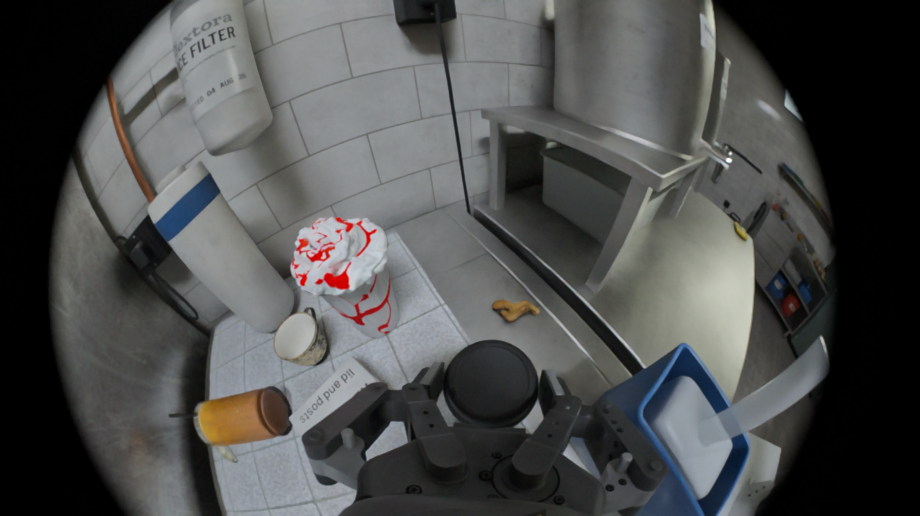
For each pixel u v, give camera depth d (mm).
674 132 168
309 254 165
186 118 130
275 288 271
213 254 174
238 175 245
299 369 262
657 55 100
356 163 344
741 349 177
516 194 508
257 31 108
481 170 475
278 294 276
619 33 112
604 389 208
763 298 875
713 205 471
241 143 162
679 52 74
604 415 80
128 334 120
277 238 353
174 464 103
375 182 386
